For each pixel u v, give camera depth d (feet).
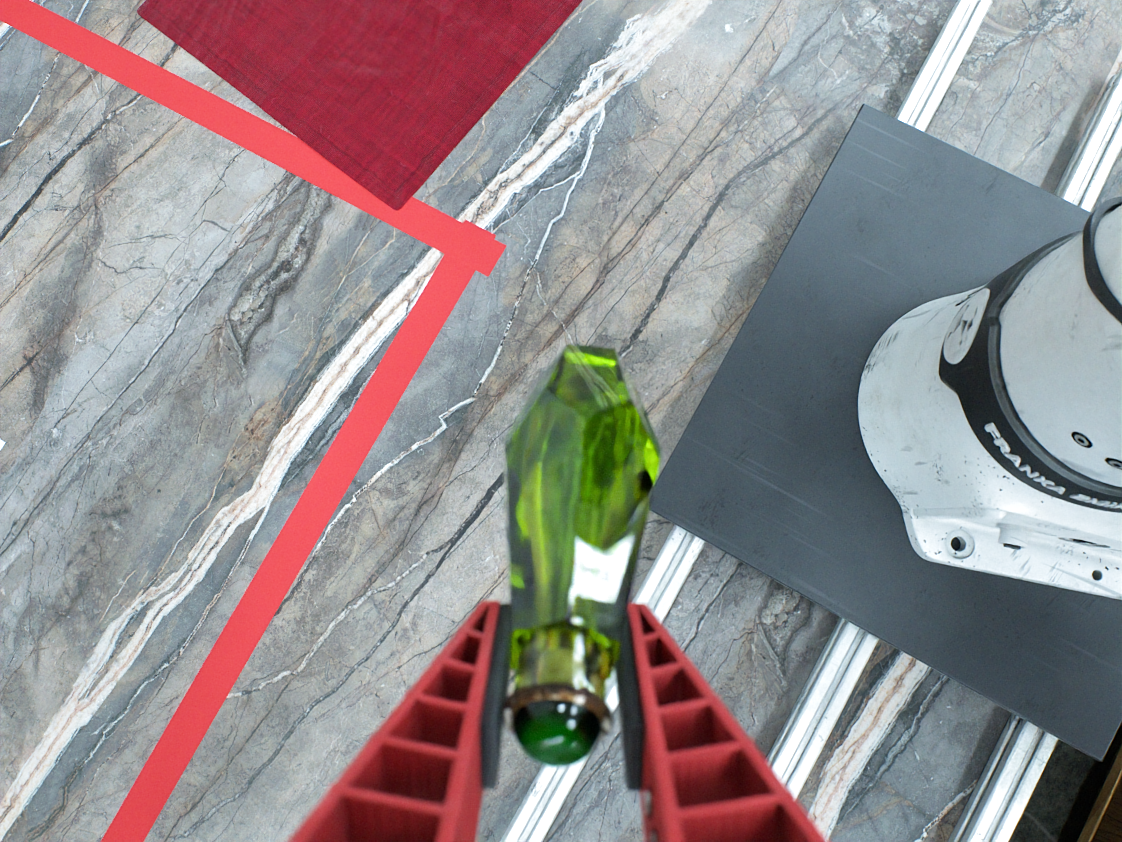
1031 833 3.659
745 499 1.505
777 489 1.504
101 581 1.657
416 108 1.767
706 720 0.330
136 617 1.640
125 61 1.842
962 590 1.452
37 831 1.588
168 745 1.595
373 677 1.588
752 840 0.270
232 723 1.594
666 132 1.720
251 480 1.667
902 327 1.482
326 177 1.759
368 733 1.572
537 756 0.335
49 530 1.682
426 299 1.700
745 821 0.267
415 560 1.618
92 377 1.728
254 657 1.611
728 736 0.311
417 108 1.767
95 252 1.773
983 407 1.098
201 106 1.809
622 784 1.525
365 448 1.660
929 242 1.555
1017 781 1.424
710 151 1.707
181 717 1.602
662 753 0.295
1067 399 0.929
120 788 1.589
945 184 1.571
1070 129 1.659
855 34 1.725
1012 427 1.050
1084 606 1.433
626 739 0.338
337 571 1.626
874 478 1.494
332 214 1.746
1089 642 1.423
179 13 1.849
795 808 0.265
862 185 1.582
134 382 1.719
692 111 1.724
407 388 1.674
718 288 1.660
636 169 1.712
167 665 1.621
